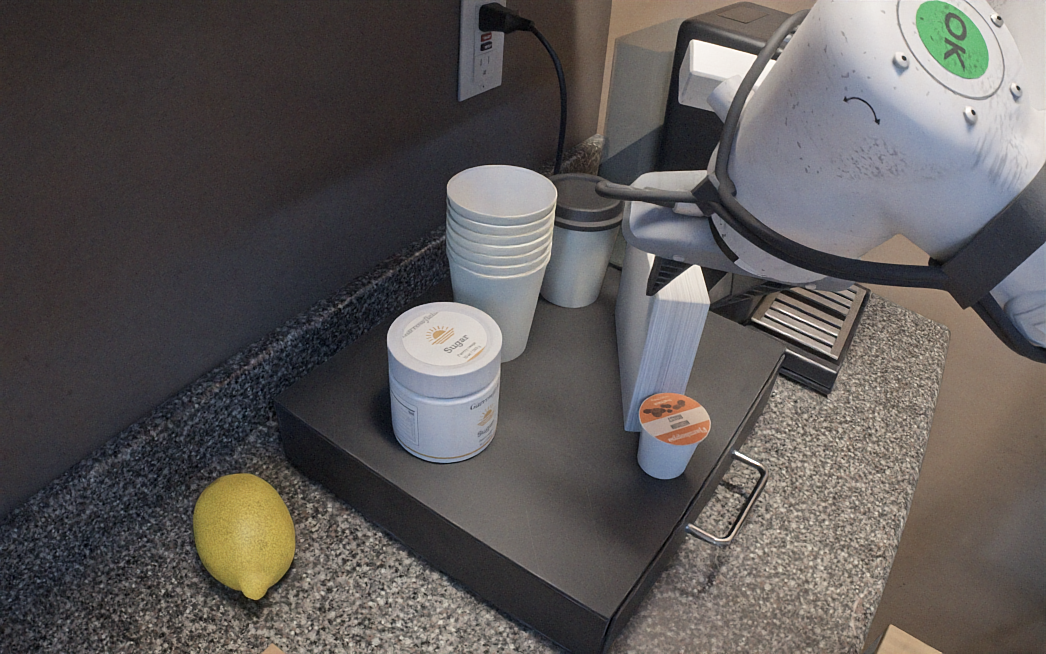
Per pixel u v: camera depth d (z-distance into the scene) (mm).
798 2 716
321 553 514
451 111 693
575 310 644
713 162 279
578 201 596
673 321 463
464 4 629
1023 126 158
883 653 593
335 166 593
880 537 537
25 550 424
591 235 589
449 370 448
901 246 781
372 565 510
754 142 230
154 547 500
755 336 628
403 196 688
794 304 734
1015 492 806
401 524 506
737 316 703
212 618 459
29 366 410
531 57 767
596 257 609
